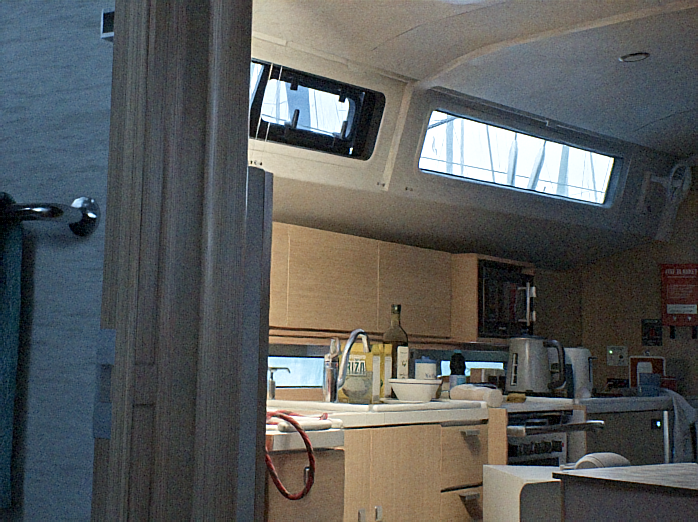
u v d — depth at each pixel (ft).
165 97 3.089
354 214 12.727
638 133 15.561
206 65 3.298
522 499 6.558
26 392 3.600
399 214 13.122
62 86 3.676
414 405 10.386
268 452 6.910
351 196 12.077
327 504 7.430
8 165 3.768
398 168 12.175
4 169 3.776
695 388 16.927
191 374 3.176
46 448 3.526
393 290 13.520
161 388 3.016
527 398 13.482
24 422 3.589
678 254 17.282
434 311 14.266
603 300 17.813
